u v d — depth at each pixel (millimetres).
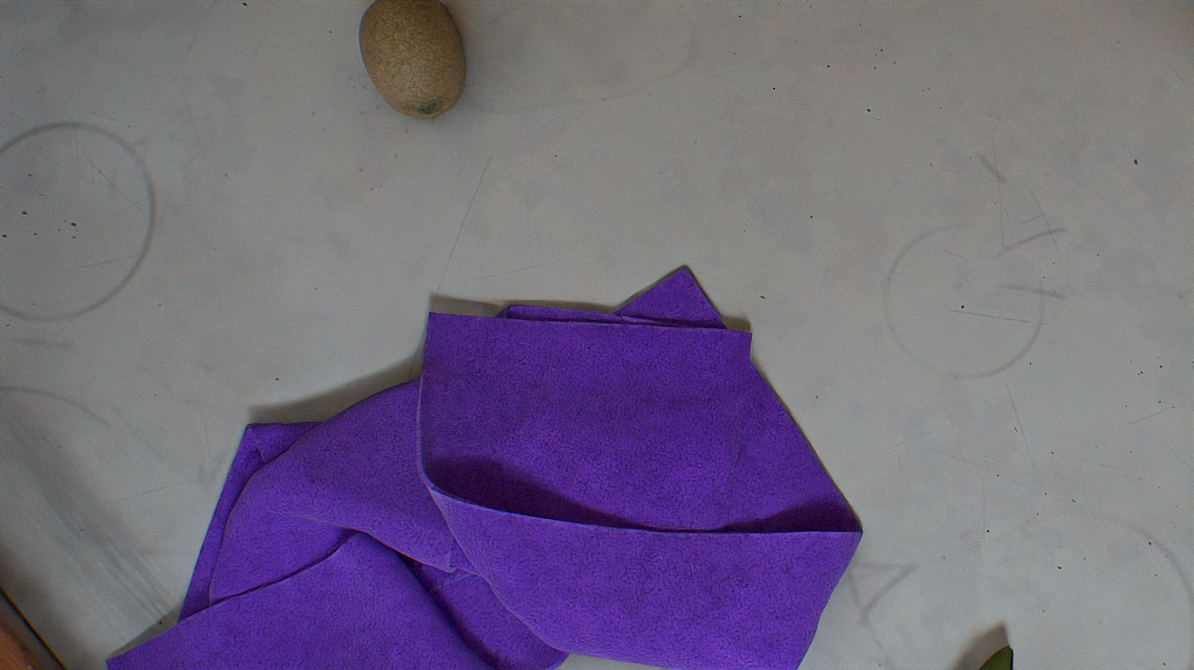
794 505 802
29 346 826
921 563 804
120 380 822
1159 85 864
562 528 776
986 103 860
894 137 856
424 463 779
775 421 814
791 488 804
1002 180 851
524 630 790
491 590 794
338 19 870
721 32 869
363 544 781
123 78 861
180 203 845
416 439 784
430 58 817
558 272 837
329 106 858
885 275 838
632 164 851
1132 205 848
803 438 814
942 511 810
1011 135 856
